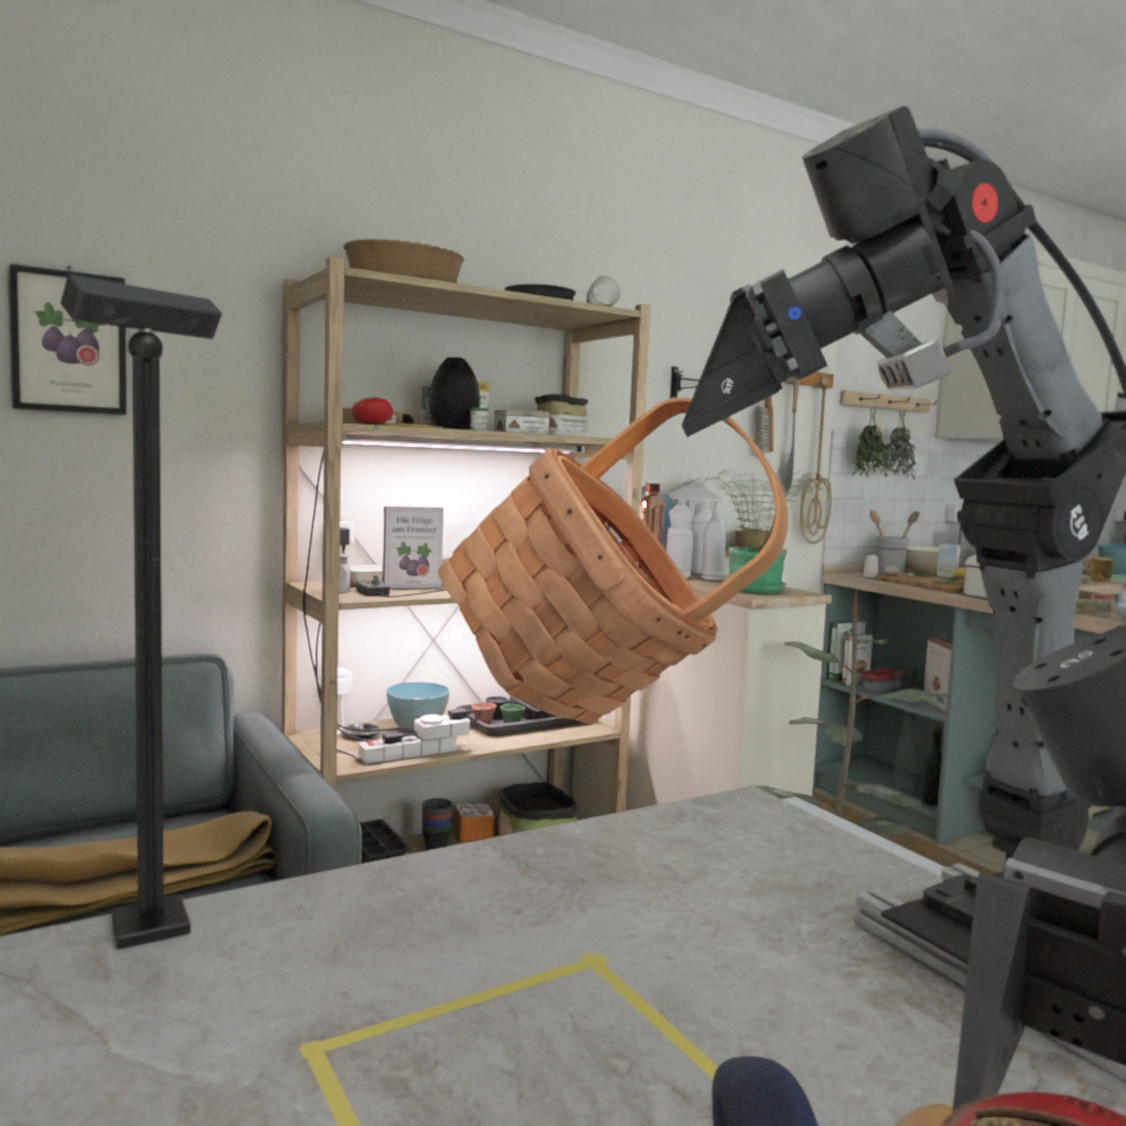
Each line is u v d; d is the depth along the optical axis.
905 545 3.649
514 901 0.906
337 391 2.129
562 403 2.634
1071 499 0.696
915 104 3.182
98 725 2.065
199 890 1.806
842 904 0.928
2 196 2.092
